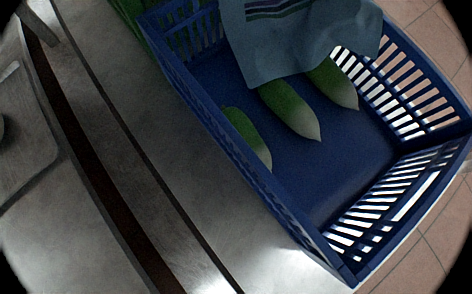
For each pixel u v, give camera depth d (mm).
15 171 501
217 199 490
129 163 591
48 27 647
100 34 603
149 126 532
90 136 610
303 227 269
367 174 490
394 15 868
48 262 451
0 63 591
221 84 546
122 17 576
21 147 517
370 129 517
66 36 701
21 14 517
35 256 454
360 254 289
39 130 528
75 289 438
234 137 297
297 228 366
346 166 495
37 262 450
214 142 522
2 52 602
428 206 272
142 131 529
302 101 474
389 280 616
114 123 619
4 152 514
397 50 366
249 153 292
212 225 476
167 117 538
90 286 441
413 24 859
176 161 511
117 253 461
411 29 851
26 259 450
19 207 482
